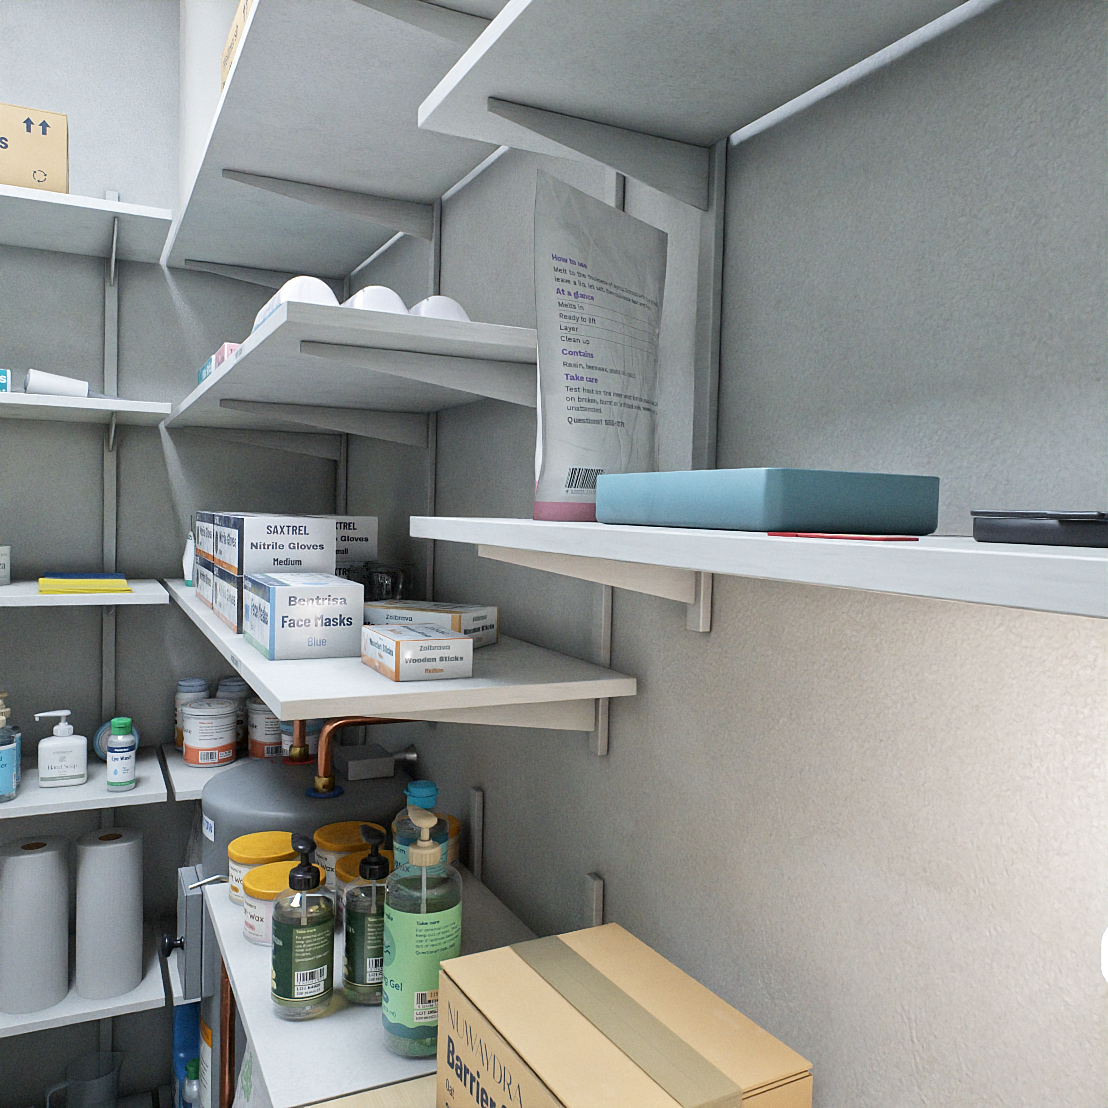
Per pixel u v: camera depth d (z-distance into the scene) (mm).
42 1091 1991
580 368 755
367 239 1769
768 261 810
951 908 636
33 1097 1984
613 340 783
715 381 868
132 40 1969
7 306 1894
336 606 1045
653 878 968
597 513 675
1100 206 545
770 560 404
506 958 824
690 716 910
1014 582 298
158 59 1992
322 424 1496
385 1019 922
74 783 1741
